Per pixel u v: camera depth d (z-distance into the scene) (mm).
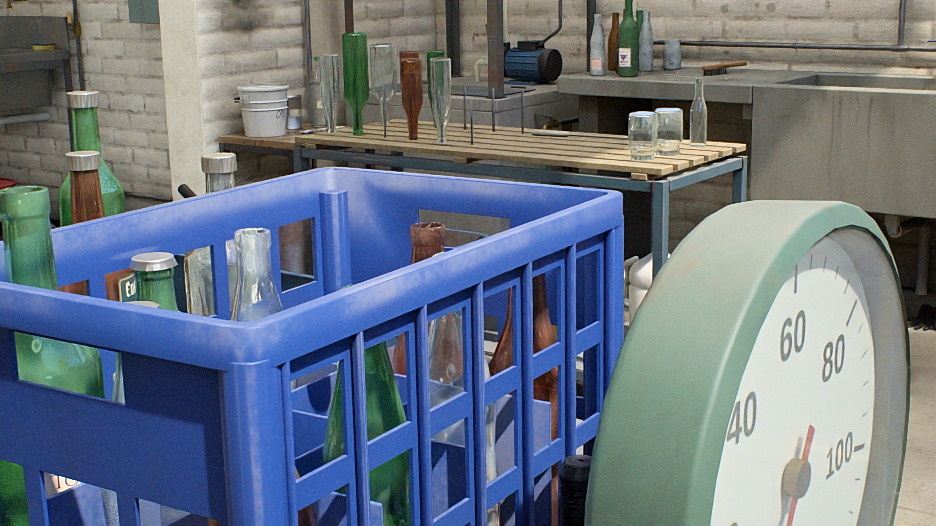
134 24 6102
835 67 5071
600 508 626
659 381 621
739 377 610
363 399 724
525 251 861
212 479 684
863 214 728
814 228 668
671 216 5630
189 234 990
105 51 6260
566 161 3345
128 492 723
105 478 731
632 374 631
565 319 937
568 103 5493
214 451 679
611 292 982
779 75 4965
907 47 4846
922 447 3453
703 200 5525
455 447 855
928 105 4294
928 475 3269
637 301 3583
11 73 6171
